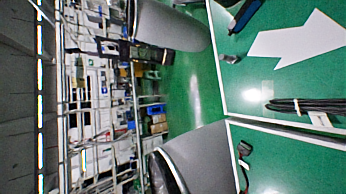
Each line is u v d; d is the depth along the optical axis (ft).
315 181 0.560
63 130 5.654
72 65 6.900
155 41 3.427
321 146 0.535
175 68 7.122
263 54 0.717
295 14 0.582
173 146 1.613
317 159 0.549
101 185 7.042
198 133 1.916
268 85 0.708
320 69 0.523
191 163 1.287
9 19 8.813
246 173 0.876
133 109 8.092
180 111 6.919
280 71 0.651
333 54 0.489
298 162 0.610
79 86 6.944
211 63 4.384
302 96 0.580
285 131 0.668
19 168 8.696
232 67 0.921
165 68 8.598
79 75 7.024
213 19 1.062
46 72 12.680
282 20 0.629
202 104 5.029
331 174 0.515
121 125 14.598
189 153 1.420
